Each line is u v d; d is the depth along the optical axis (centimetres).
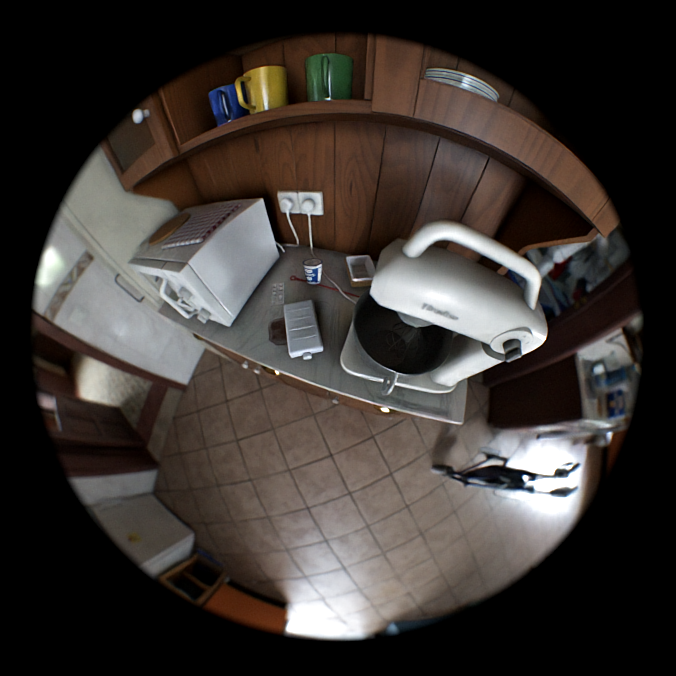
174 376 109.0
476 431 108.7
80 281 27.7
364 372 40.8
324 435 113.1
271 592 41.7
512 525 56.6
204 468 93.9
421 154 25.8
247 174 40.7
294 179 41.2
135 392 114.3
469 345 27.6
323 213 50.8
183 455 95.8
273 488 93.2
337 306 52.8
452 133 10.6
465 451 102.2
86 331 35.9
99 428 54.7
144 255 31.7
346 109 10.9
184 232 32.5
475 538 60.8
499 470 61.2
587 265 51.3
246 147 31.6
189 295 33.3
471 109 5.6
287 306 48.6
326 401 124.3
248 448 105.9
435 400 40.2
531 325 14.6
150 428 100.8
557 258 48.7
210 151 31.5
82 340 33.8
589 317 35.1
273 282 57.4
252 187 45.4
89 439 37.5
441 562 54.6
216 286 37.8
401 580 50.2
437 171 28.0
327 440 111.5
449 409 38.9
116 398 106.6
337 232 56.4
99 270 37.1
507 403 95.8
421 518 80.0
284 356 45.5
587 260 50.4
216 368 133.1
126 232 29.2
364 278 51.8
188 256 28.1
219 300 40.4
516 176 18.3
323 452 107.5
